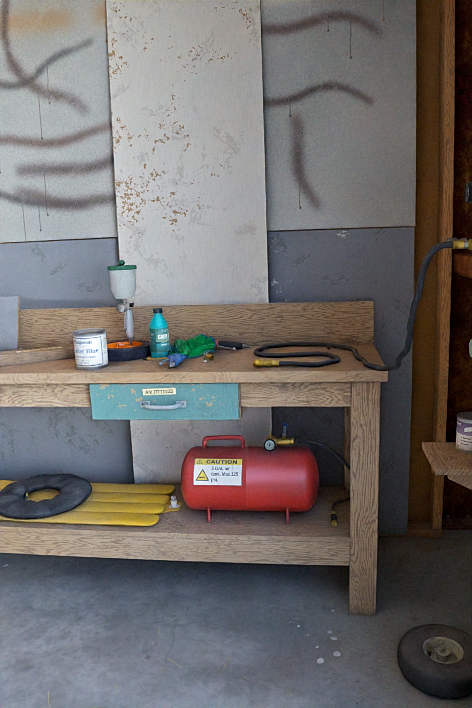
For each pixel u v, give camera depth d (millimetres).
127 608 2066
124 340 2208
